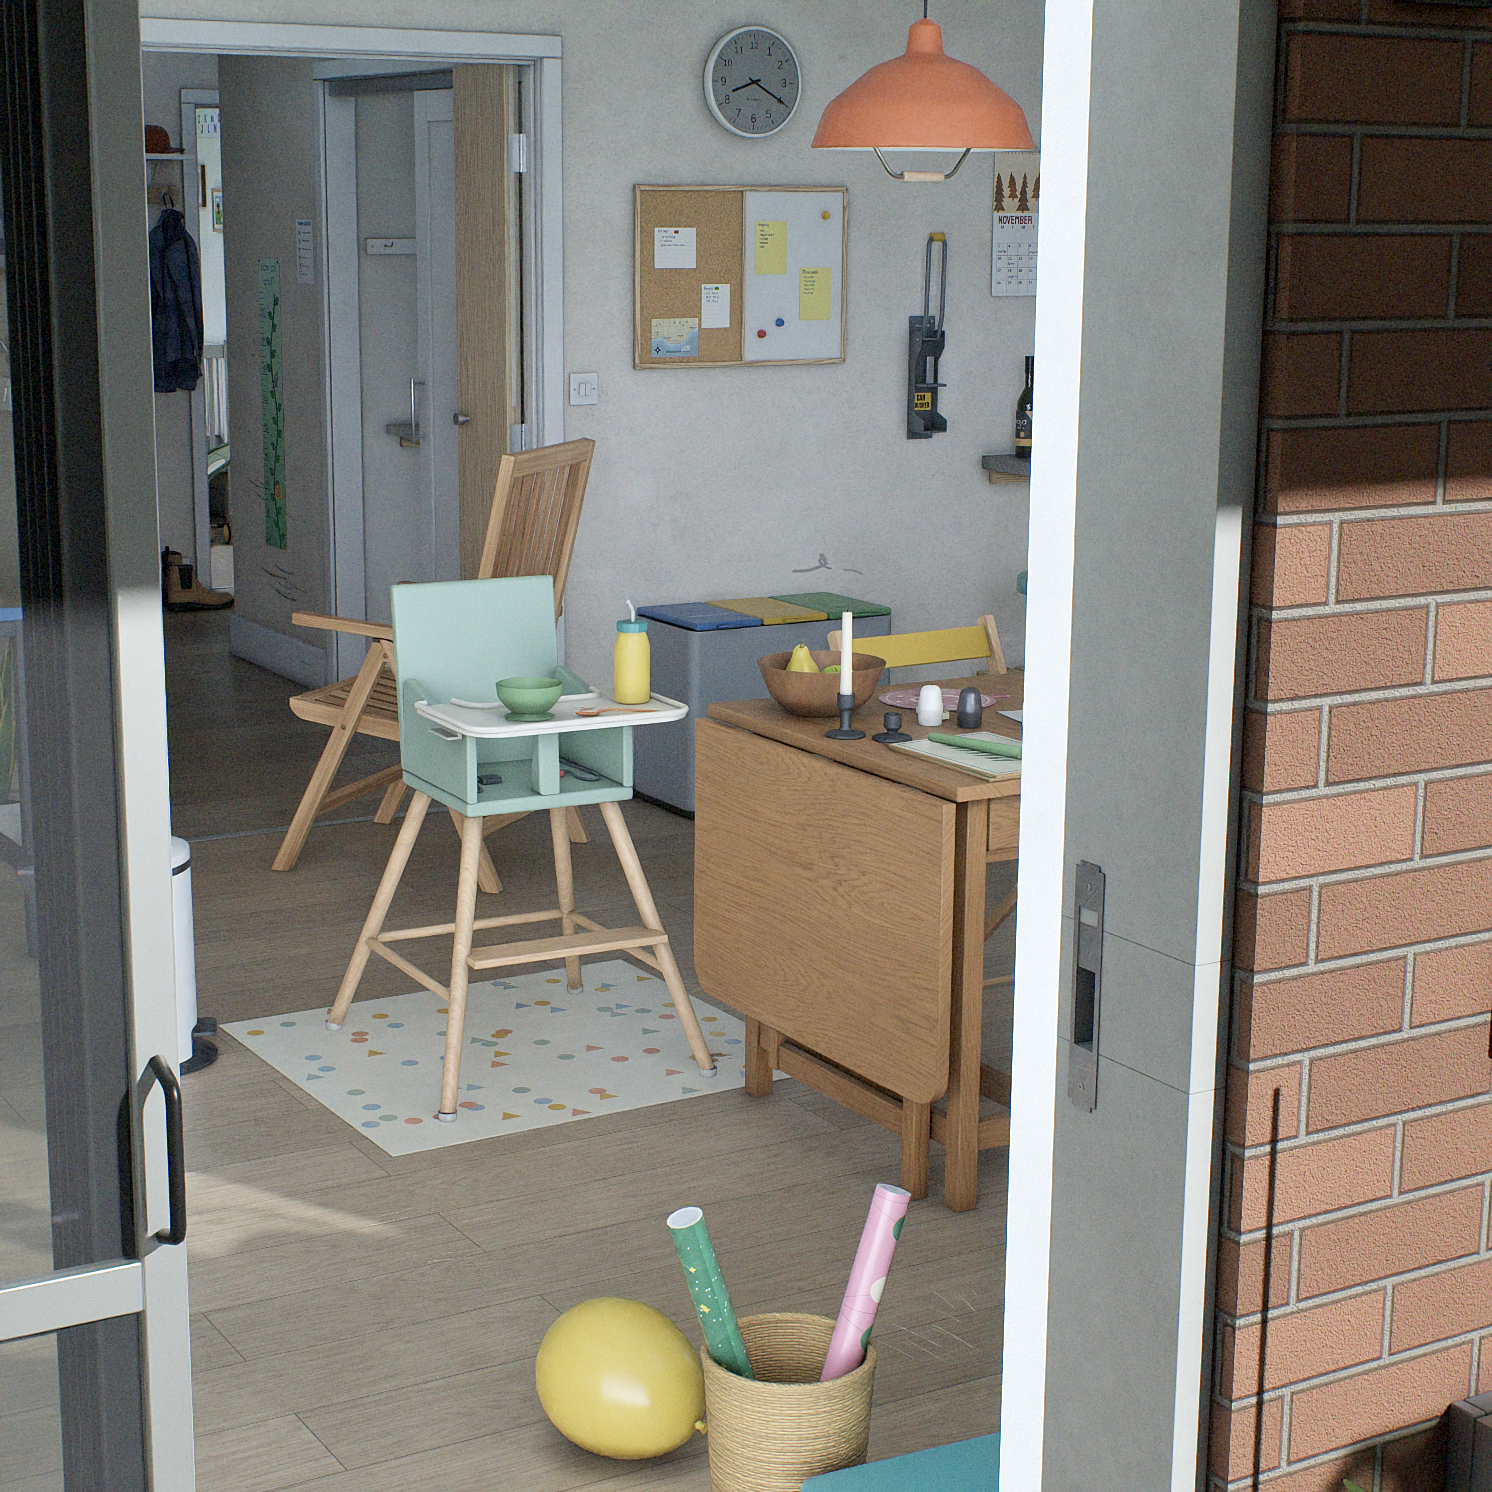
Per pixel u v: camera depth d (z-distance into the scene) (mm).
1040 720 2336
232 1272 4118
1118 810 2188
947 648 5430
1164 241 2068
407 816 5120
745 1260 4182
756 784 4651
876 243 7548
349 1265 4149
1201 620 2074
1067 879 2259
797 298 7430
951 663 7957
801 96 7333
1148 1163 2200
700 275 7256
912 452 7744
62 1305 1682
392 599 5080
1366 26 2001
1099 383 2155
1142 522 2125
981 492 7899
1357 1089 2207
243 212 9123
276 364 8985
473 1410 3658
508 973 5712
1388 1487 2319
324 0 6581
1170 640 2109
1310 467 2053
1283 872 2117
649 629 7227
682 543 7398
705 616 7150
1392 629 2131
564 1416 3473
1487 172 2093
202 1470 3479
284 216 8793
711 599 7481
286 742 8091
